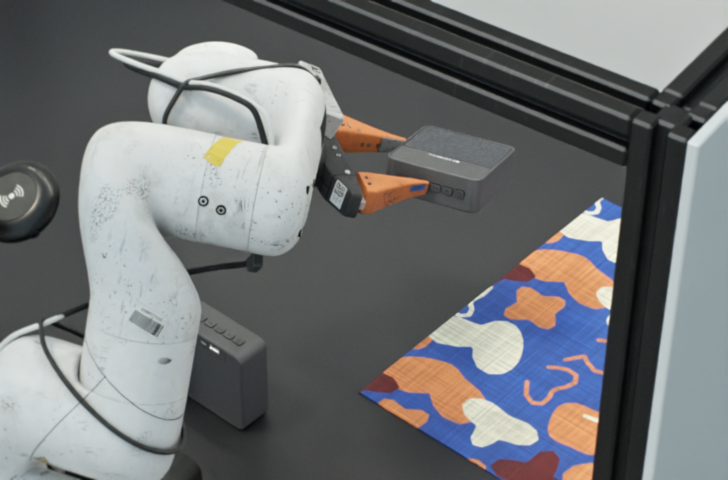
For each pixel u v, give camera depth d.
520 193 2.418
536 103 1.006
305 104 1.644
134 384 1.553
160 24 2.677
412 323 2.242
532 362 2.195
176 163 1.567
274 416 2.131
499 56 1.004
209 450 2.092
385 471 2.073
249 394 2.086
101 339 1.553
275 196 1.565
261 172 1.569
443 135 2.168
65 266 2.308
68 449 1.576
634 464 1.095
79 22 2.677
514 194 2.417
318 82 1.703
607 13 2.445
